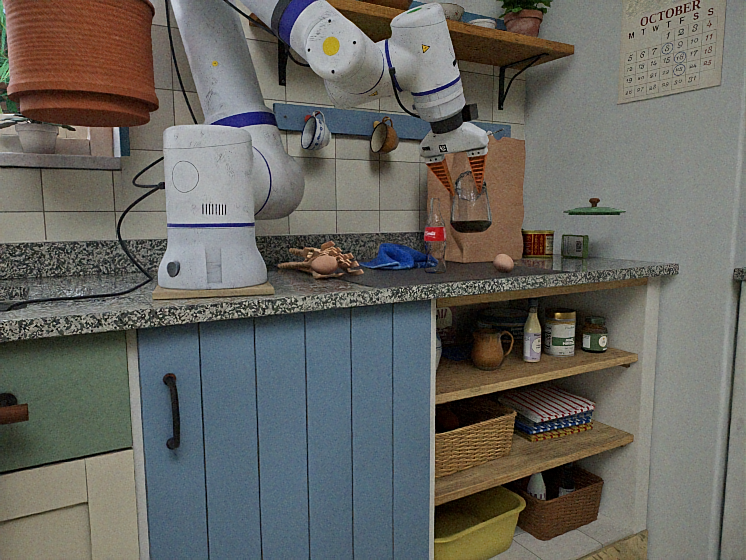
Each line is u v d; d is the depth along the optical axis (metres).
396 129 1.733
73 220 1.339
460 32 1.558
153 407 0.925
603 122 1.747
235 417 0.997
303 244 1.625
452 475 1.399
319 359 1.068
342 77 0.944
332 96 1.106
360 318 1.103
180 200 0.990
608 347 1.694
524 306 1.993
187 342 0.941
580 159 1.830
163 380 0.925
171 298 0.965
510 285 1.252
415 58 1.042
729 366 1.491
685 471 1.594
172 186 0.996
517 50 1.735
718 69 1.441
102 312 0.845
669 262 1.593
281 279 1.242
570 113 1.852
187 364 0.945
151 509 0.940
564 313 1.569
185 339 0.939
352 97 1.106
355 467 1.134
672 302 1.594
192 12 1.145
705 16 1.460
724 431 1.514
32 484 0.848
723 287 1.471
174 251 1.006
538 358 1.524
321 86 1.615
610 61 1.712
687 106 1.520
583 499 1.669
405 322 1.157
